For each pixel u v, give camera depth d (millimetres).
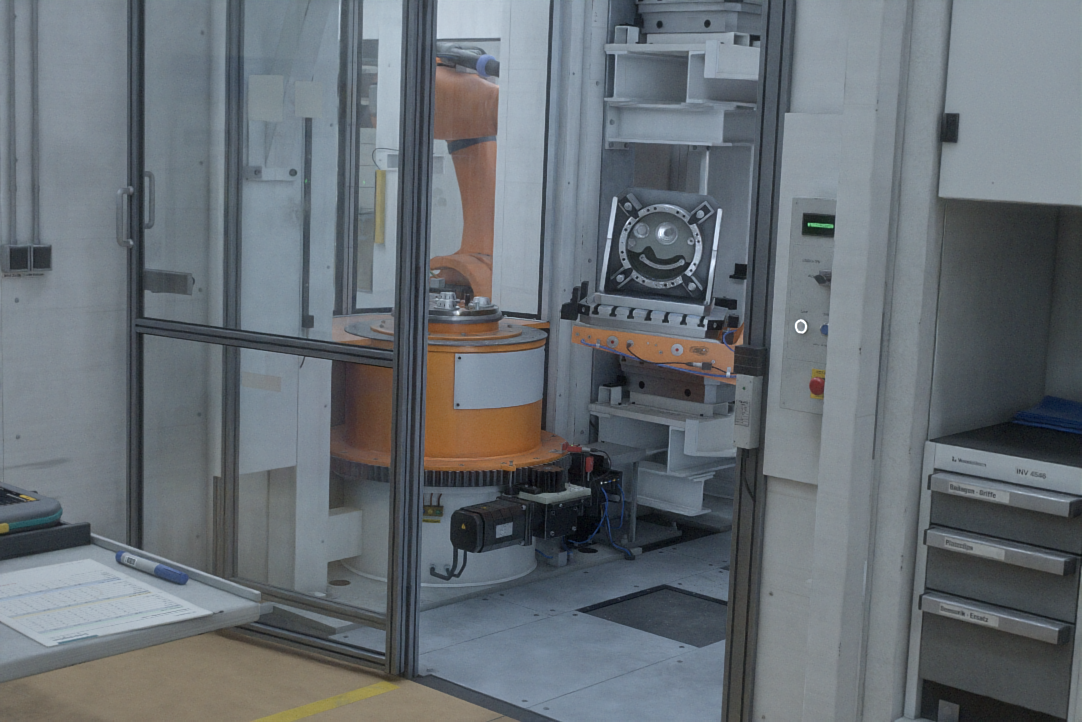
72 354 5055
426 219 4436
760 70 3632
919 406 2884
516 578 5594
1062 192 2669
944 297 2894
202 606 1943
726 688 3840
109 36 5008
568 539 6052
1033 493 2743
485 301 5646
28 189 4871
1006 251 3050
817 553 2929
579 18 5939
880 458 2925
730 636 3820
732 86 5959
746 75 5692
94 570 2070
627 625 5189
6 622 1846
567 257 6060
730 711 3838
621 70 5988
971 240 2942
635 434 6332
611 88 6080
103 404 5162
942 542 2857
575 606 5355
